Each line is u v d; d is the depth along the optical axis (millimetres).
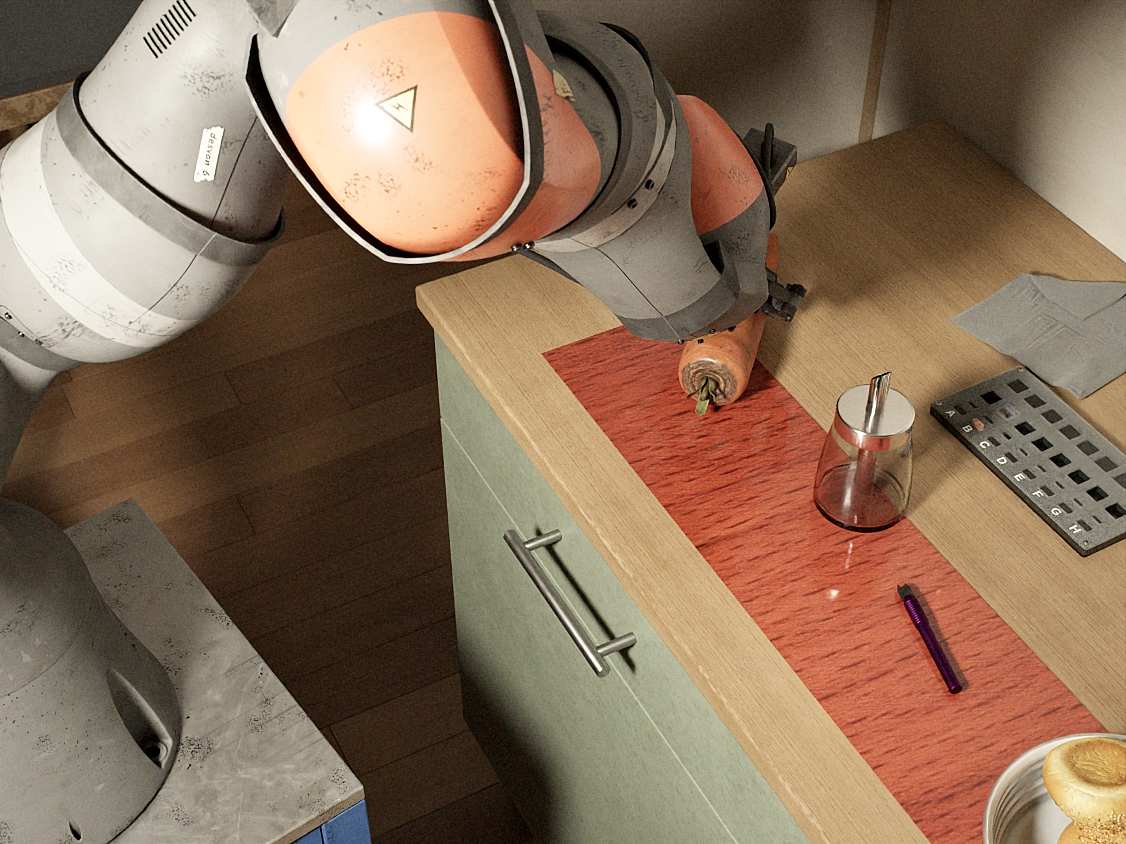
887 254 1535
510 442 1435
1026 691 1160
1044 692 1160
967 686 1164
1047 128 1564
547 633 1522
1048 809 1084
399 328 2675
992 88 1617
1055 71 1528
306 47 746
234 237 850
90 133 815
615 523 1283
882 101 1792
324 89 742
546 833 1765
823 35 1890
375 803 2010
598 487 1312
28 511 1134
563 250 991
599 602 1360
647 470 1325
